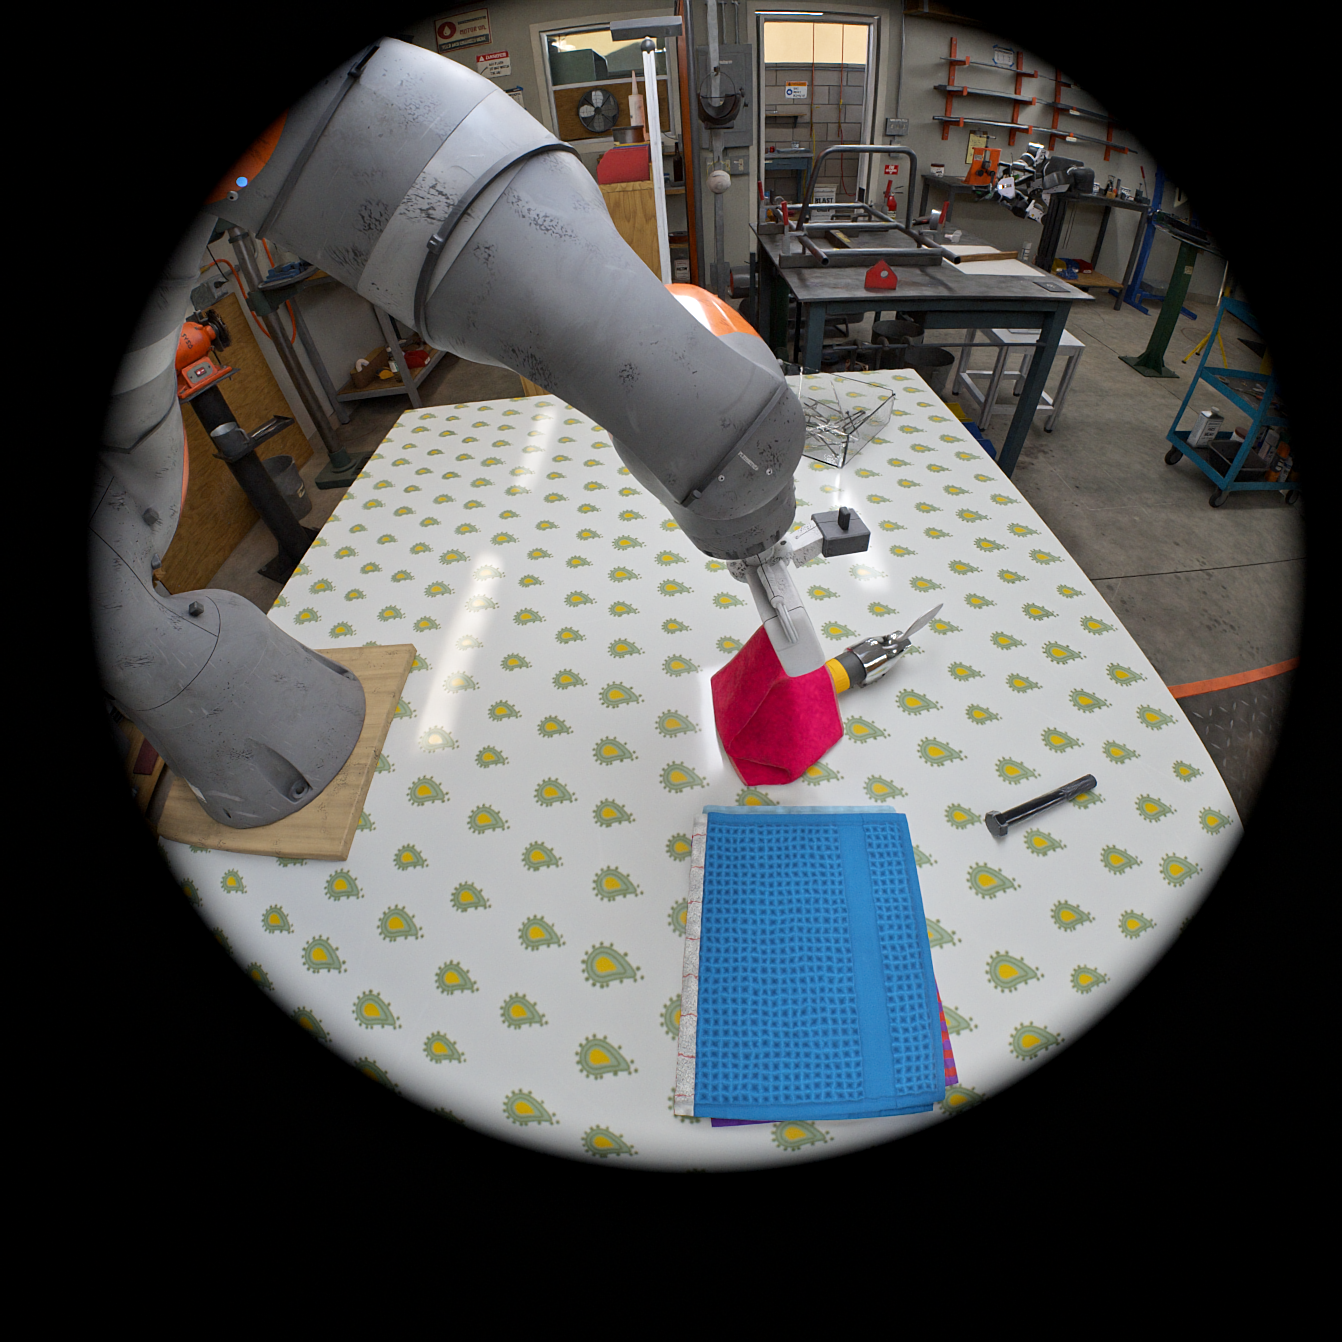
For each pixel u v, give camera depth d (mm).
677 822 543
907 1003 389
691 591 785
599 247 255
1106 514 2094
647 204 1318
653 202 1315
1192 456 2142
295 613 793
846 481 968
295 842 513
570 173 252
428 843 533
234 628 480
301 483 2345
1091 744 569
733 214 3997
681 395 281
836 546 467
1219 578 1789
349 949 452
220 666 455
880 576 787
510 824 547
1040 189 1857
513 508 961
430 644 735
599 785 576
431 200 219
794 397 318
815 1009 393
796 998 400
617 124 3554
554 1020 414
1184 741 556
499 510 959
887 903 449
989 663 663
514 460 1083
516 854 524
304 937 456
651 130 900
